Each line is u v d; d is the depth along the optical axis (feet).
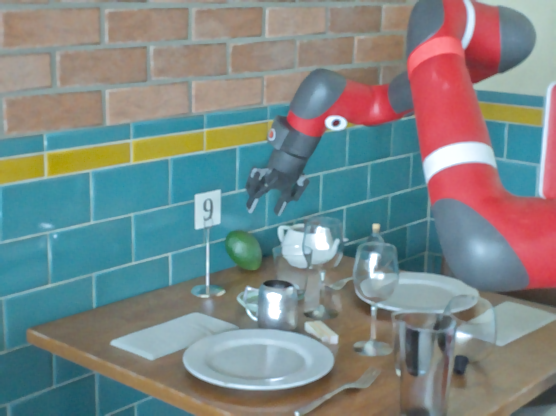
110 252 6.152
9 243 5.554
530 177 8.351
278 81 7.126
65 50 5.642
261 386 4.812
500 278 4.423
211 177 6.747
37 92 5.543
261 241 7.282
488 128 8.540
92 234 6.014
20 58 5.402
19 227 5.587
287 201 6.748
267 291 5.678
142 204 6.291
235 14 6.662
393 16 8.110
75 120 5.766
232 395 4.861
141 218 6.305
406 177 8.692
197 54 6.447
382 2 7.977
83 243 5.971
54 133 5.671
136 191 6.232
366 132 8.090
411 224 8.900
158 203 6.399
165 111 6.310
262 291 5.705
